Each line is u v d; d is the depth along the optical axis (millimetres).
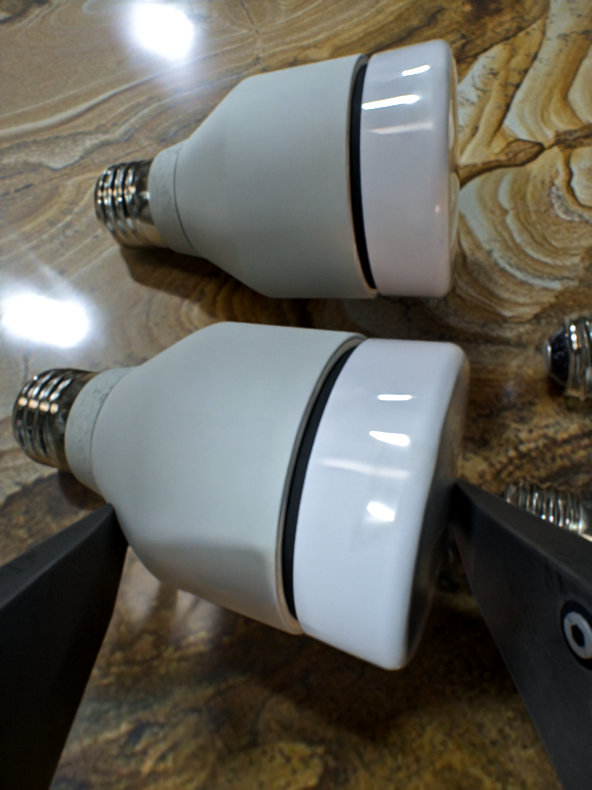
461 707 126
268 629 131
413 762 121
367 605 77
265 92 123
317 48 219
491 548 88
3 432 148
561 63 222
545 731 77
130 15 223
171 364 98
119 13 224
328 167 115
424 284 128
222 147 123
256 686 126
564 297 174
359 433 80
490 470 150
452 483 98
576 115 210
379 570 75
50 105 200
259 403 87
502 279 176
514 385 161
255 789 118
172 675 126
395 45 222
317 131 115
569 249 182
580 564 69
